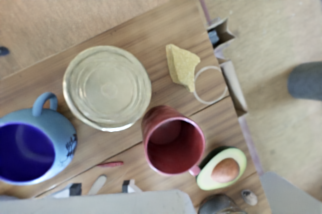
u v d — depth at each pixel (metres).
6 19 0.774
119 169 0.283
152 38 0.249
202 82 0.278
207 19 0.938
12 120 0.182
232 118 0.303
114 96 0.179
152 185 0.302
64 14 0.810
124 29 0.240
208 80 0.279
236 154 0.271
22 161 0.235
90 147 0.266
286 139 1.220
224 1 0.936
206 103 0.287
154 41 0.251
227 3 0.942
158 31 0.249
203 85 0.279
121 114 0.185
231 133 0.309
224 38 0.725
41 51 0.825
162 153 0.248
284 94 1.137
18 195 0.261
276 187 1.097
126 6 0.852
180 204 0.129
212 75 0.279
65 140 0.208
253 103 1.107
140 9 0.866
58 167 0.206
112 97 0.179
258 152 1.198
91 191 0.275
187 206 0.124
